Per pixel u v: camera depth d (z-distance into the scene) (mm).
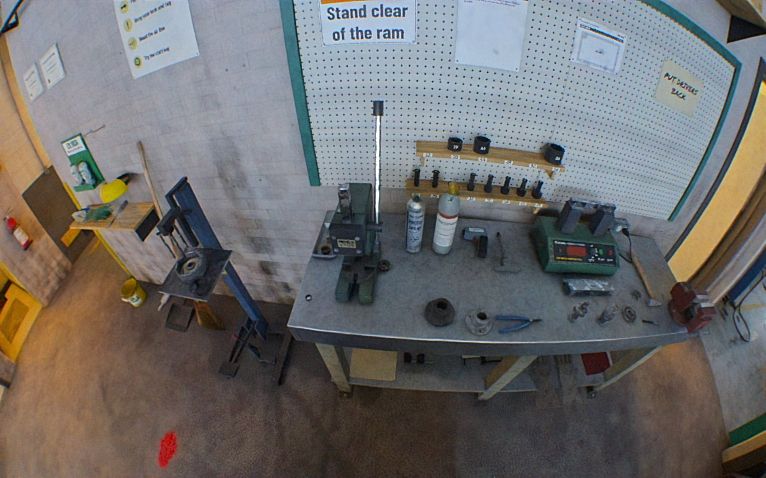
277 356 1738
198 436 1330
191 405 1465
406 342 885
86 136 1043
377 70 813
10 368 1206
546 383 1304
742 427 624
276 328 1838
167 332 1832
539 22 601
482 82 792
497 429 1361
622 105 709
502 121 879
